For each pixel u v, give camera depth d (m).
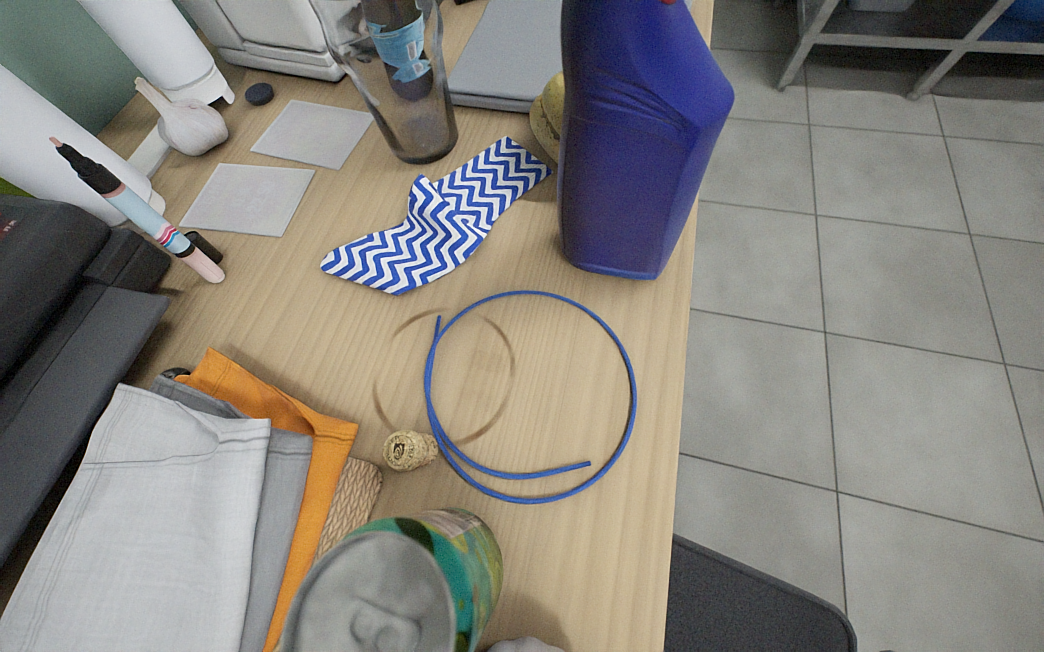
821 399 0.948
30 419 0.257
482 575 0.163
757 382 0.980
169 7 0.363
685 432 0.946
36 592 0.209
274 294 0.325
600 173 0.206
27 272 0.262
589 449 0.249
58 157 0.294
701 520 0.865
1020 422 0.887
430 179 0.363
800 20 1.282
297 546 0.227
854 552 0.814
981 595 0.766
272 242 0.349
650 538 0.226
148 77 0.388
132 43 0.358
